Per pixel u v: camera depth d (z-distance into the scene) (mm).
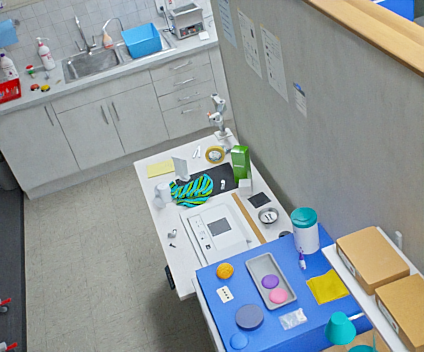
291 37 1902
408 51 1256
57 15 4249
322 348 2018
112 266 3678
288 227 2591
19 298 3610
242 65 2709
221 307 2087
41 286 3660
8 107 3916
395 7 1780
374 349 1891
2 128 4016
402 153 1406
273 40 2102
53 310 3463
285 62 2056
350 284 1534
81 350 3167
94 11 4322
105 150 4395
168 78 4222
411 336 1311
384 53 1319
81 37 4149
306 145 2157
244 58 2624
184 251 2601
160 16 4515
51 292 3596
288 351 1957
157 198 2857
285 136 2402
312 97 1905
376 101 1447
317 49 1713
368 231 1613
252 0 2187
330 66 1661
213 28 4339
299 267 2169
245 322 1982
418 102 1247
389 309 1384
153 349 3073
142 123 4367
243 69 2717
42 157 4250
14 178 4642
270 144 2712
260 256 2232
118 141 4388
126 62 4136
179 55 4105
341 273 1572
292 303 2035
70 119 4149
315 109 1917
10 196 4606
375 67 1387
